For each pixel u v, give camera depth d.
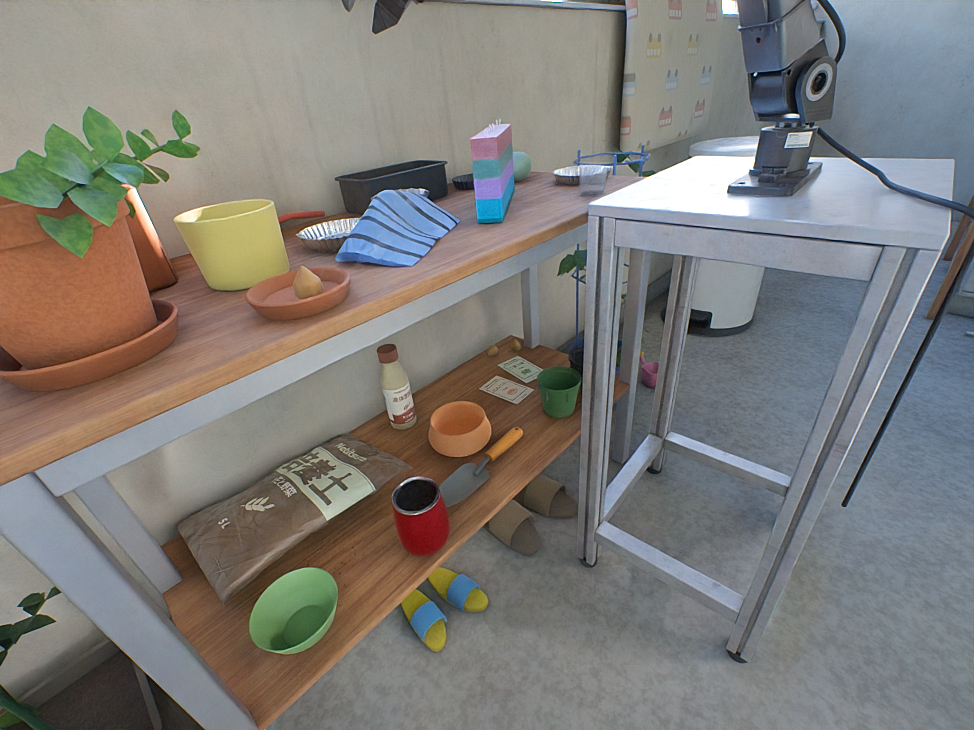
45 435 0.320
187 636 0.677
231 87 0.703
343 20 0.790
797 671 0.809
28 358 0.367
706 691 0.795
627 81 1.370
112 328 0.384
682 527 1.083
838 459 0.542
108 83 0.603
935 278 2.098
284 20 0.726
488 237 0.645
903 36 2.562
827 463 0.553
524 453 0.948
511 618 0.935
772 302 2.038
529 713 0.791
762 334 1.809
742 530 1.062
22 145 0.566
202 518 0.807
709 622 0.893
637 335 1.056
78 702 0.696
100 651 0.739
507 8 1.034
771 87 0.544
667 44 1.433
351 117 0.854
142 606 0.412
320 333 0.445
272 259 0.553
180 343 0.432
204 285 0.575
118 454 0.364
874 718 0.743
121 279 0.383
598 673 0.834
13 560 0.692
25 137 0.565
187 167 0.695
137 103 0.630
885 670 0.798
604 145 1.488
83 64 0.581
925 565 0.952
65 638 0.779
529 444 0.970
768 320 1.901
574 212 0.722
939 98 2.572
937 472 1.154
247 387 0.424
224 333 0.443
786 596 0.923
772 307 1.997
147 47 0.620
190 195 0.709
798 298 2.049
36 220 0.317
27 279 0.331
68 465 0.342
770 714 0.759
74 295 0.354
